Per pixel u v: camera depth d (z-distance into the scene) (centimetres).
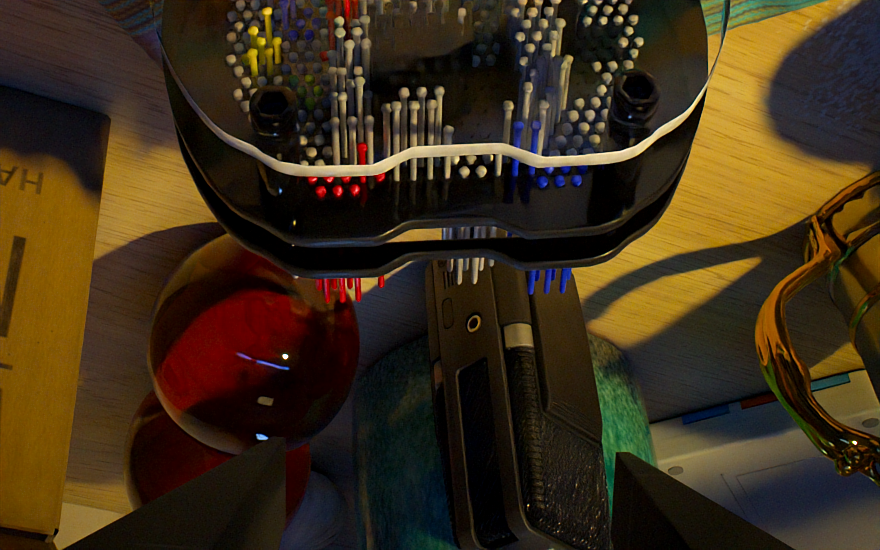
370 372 61.7
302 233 32.2
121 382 63.1
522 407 48.0
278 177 31.2
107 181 51.9
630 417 58.4
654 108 29.7
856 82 48.4
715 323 60.2
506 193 32.7
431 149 30.0
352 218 32.4
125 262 55.9
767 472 65.9
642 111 29.6
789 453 64.4
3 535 36.8
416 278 57.1
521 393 48.4
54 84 47.7
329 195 32.8
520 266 33.2
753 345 61.6
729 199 53.4
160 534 11.4
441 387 51.5
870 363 51.2
